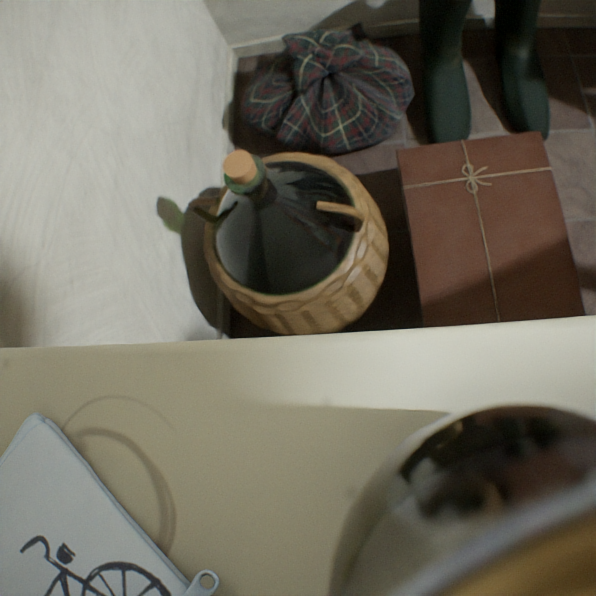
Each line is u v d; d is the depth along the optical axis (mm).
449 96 1019
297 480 162
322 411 166
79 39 617
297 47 968
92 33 647
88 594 160
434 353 162
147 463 174
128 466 176
